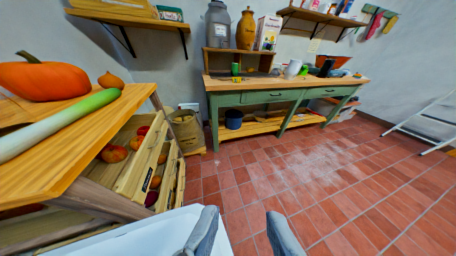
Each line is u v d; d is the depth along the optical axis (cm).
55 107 29.9
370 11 126.5
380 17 130.7
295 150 132.7
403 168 119.7
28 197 13.4
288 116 123.9
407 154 138.1
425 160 131.3
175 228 13.8
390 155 134.9
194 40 95.4
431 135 151.4
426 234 74.9
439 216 84.2
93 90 41.4
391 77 176.5
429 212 86.0
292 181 100.4
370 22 138.5
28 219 22.2
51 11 47.5
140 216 31.8
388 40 168.4
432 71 145.1
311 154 128.8
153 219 14.8
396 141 158.7
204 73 98.4
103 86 38.4
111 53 78.3
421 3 144.2
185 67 106.4
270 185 96.2
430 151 131.4
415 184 104.8
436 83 143.6
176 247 12.5
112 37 79.7
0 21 34.4
